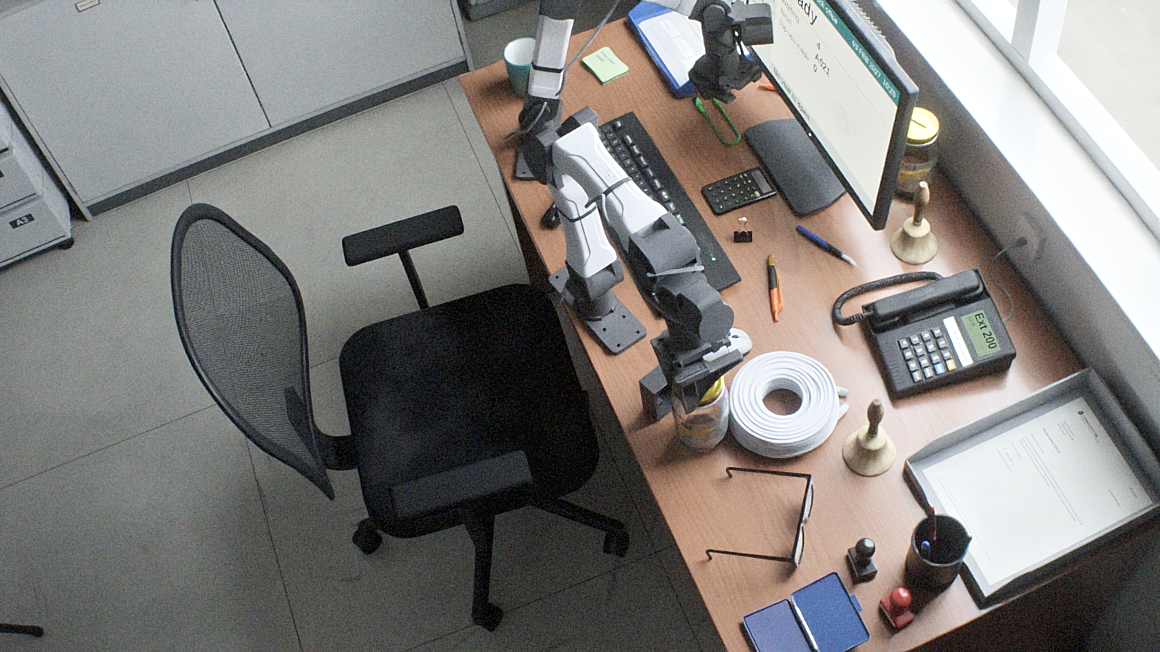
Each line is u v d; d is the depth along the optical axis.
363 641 2.566
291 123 3.408
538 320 2.400
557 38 2.038
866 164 1.912
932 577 1.650
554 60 2.082
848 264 2.039
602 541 2.634
